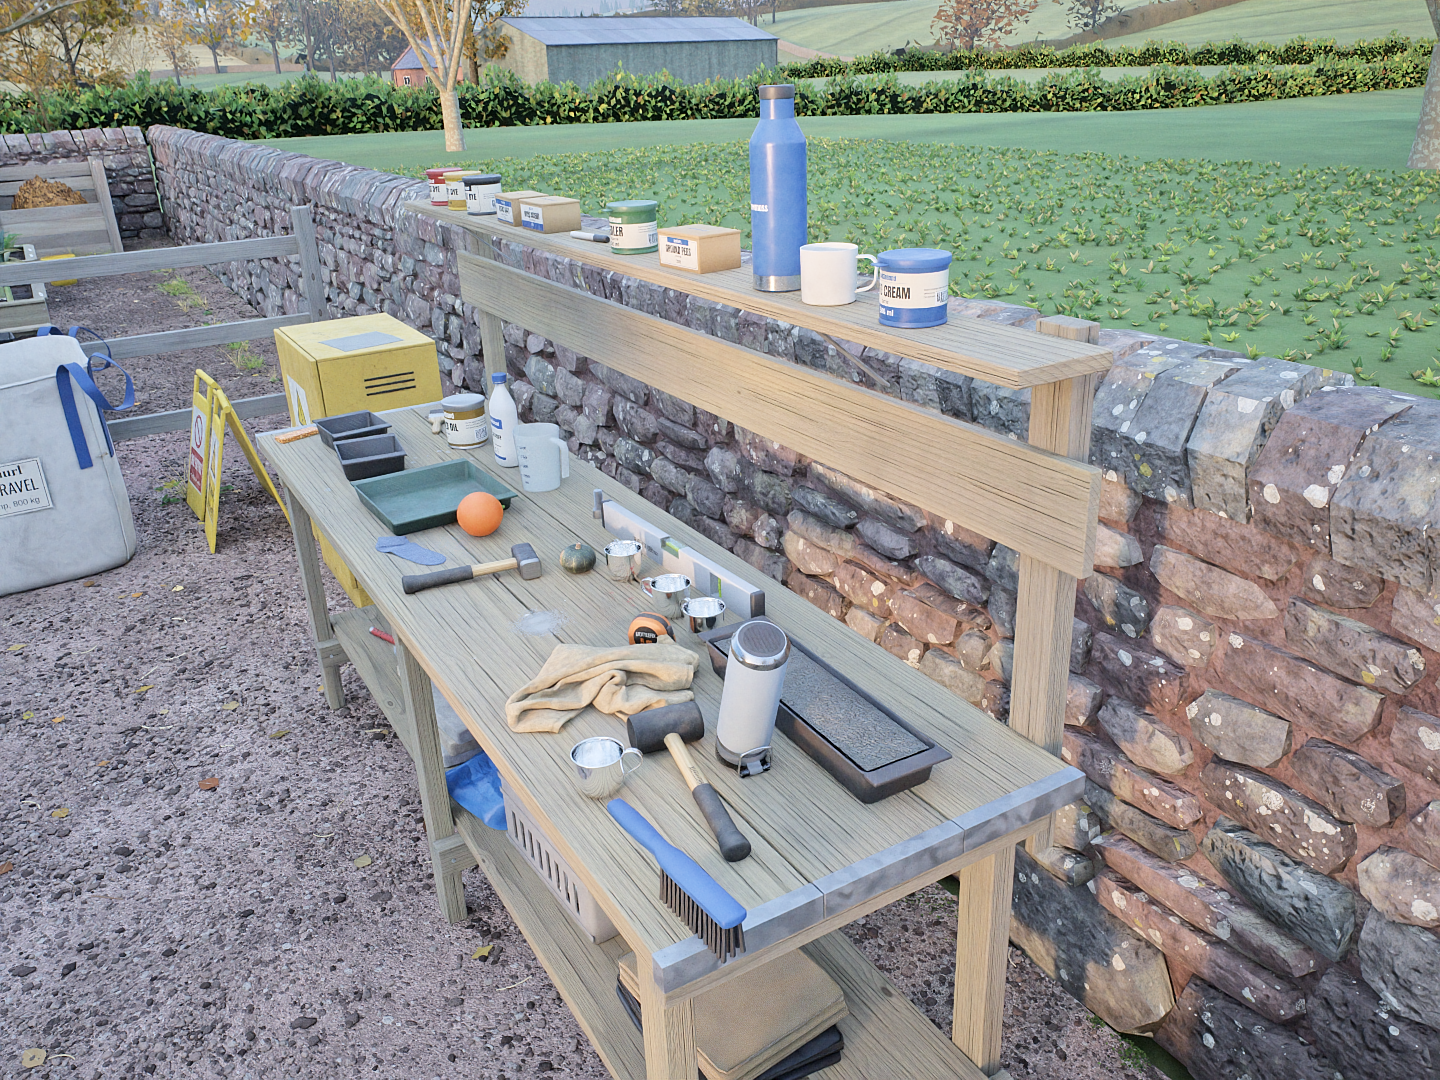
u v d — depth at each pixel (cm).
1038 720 167.0
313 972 249.9
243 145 935.0
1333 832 177.5
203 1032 235.1
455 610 217.4
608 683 179.8
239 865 284.5
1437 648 157.0
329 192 655.2
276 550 472.3
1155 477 191.8
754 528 314.4
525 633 207.3
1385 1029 176.0
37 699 366.1
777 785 161.3
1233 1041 201.9
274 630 404.8
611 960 212.2
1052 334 147.3
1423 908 167.4
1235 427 180.6
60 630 411.5
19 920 269.3
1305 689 176.6
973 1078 184.7
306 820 300.9
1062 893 233.5
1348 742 173.4
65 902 274.6
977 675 248.9
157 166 1392.1
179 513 517.0
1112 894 220.6
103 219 1283.1
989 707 243.4
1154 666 201.7
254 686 368.2
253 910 268.7
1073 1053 222.0
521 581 228.4
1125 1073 216.9
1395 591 163.1
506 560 230.8
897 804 156.1
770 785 161.3
